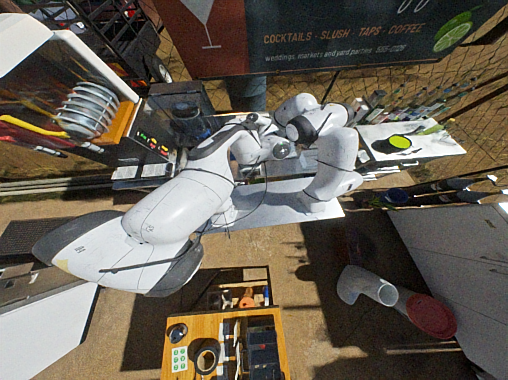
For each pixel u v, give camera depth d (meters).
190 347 0.664
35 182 1.786
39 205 1.799
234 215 0.824
